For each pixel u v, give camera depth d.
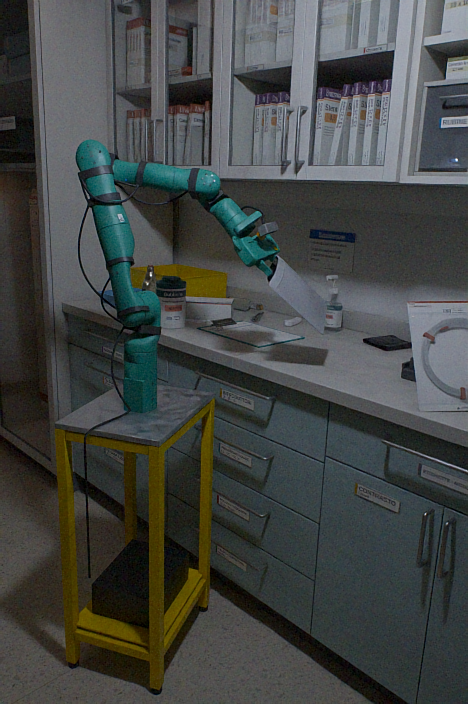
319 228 2.256
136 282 2.646
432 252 1.945
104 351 2.366
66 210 2.438
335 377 1.627
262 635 1.917
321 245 2.257
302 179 1.801
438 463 1.335
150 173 1.611
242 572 1.966
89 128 2.431
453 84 1.486
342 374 1.656
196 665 1.787
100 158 1.569
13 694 1.663
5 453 3.126
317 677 1.759
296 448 1.698
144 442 1.482
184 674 1.752
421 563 1.429
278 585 1.848
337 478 1.605
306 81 1.734
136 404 1.641
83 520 2.532
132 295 1.556
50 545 2.350
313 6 1.676
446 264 1.917
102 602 1.749
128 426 1.549
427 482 1.408
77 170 2.434
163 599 1.618
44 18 2.213
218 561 2.051
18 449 3.141
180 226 2.841
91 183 1.568
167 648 1.696
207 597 2.003
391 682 1.584
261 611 2.026
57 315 2.511
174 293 2.072
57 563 2.240
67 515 1.618
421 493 1.425
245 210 2.518
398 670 1.561
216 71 1.985
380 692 1.713
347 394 1.506
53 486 2.805
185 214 2.801
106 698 1.661
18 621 1.938
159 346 2.096
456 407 1.401
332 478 1.618
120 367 2.303
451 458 1.353
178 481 2.146
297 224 2.329
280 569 1.829
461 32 1.431
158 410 1.667
